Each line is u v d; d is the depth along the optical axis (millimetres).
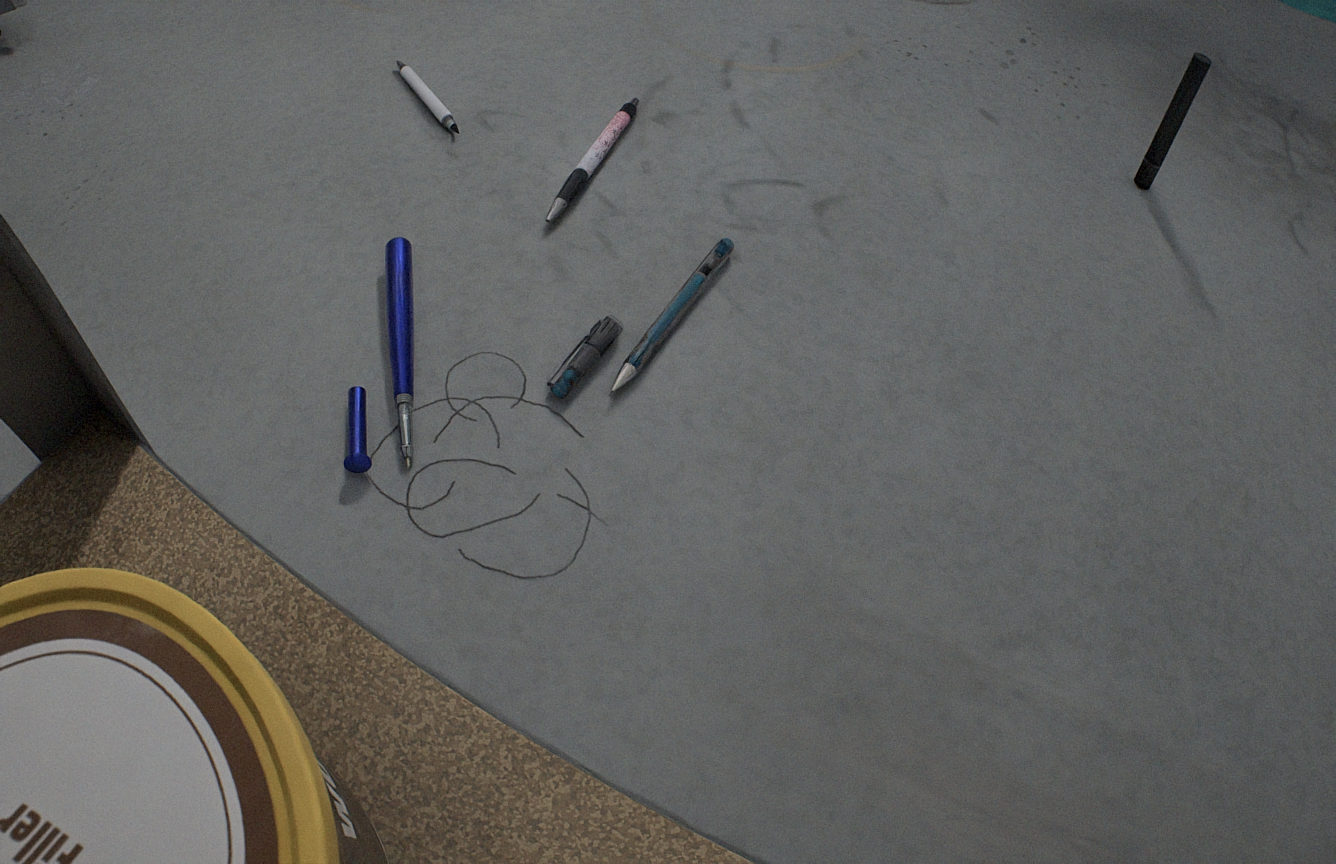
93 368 239
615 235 530
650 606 394
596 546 410
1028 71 709
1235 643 399
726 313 500
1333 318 566
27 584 144
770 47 678
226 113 590
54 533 244
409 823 210
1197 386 505
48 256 491
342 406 442
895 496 439
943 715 372
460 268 505
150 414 426
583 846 212
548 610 389
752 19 705
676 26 687
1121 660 392
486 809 216
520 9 691
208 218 519
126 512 253
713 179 569
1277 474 469
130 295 475
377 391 449
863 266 533
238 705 139
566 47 656
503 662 372
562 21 681
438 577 392
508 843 211
